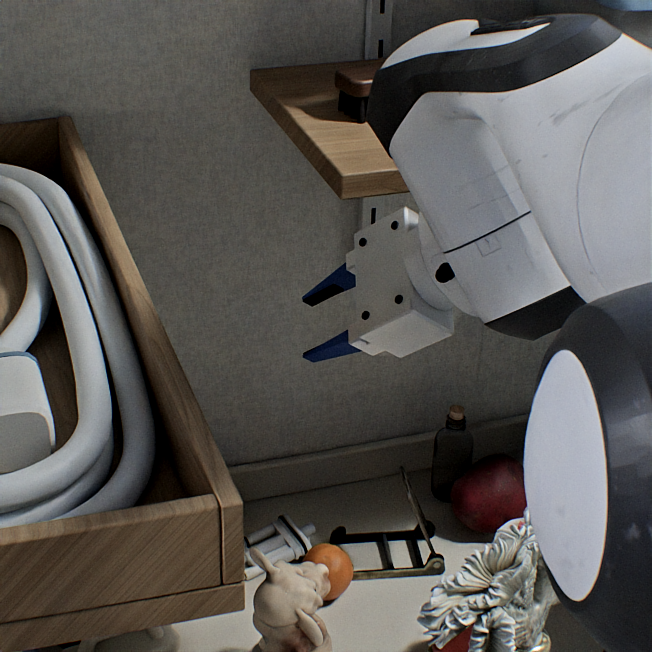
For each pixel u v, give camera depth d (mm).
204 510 624
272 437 1317
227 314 1233
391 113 713
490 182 700
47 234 910
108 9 1059
